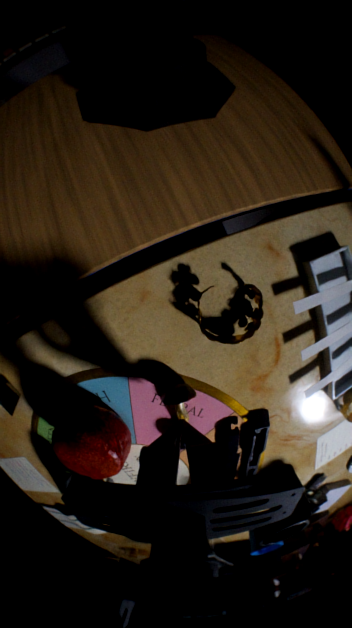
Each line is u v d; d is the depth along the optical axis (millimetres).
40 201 189
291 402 238
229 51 128
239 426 241
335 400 240
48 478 270
